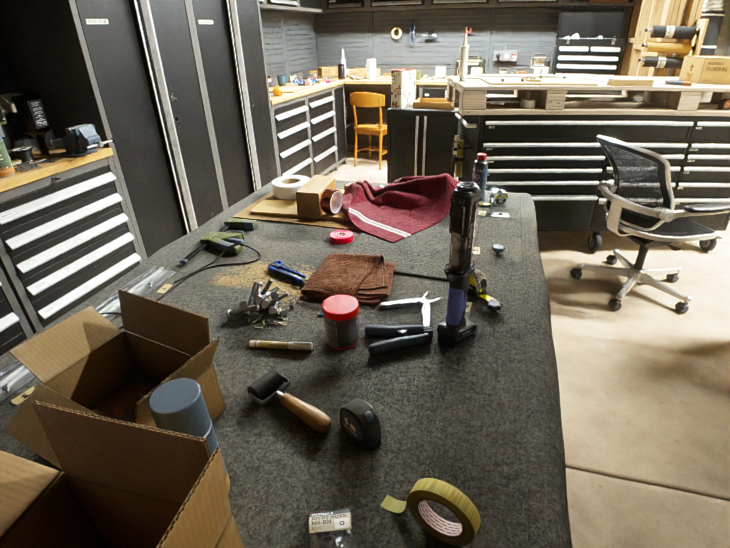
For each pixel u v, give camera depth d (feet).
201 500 1.141
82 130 6.092
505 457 2.221
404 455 2.251
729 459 5.040
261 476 2.156
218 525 1.294
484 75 9.735
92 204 6.560
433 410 2.518
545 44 14.579
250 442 2.342
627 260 8.830
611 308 7.949
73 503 1.597
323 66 17.229
